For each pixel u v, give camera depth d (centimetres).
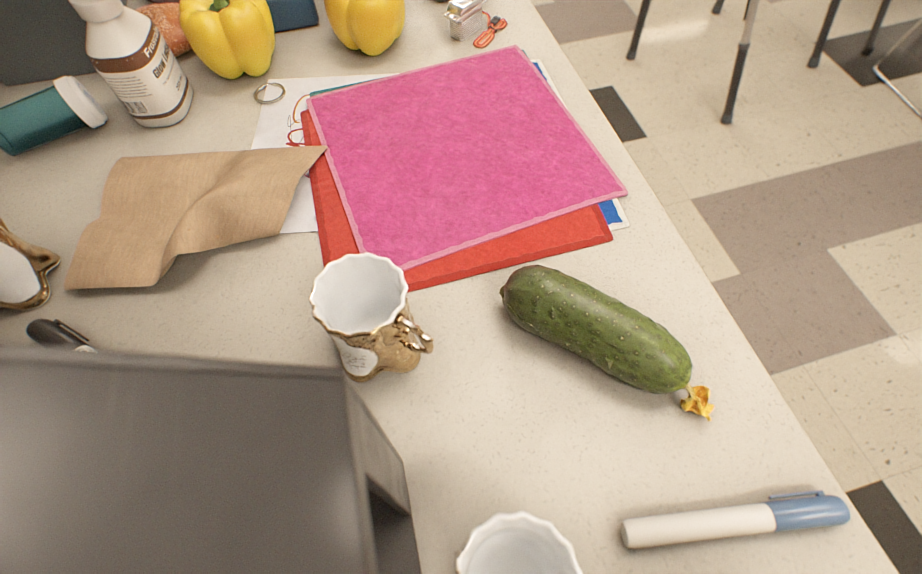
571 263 40.3
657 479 31.7
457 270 39.7
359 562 14.8
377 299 35.8
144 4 59.9
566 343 34.0
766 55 200.0
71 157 46.7
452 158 45.4
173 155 46.2
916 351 133.3
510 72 51.8
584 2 220.2
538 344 36.7
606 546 29.8
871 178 165.4
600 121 49.0
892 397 126.8
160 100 46.3
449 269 39.7
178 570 12.0
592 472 32.0
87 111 46.0
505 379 35.3
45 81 52.4
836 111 182.5
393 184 43.8
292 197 40.5
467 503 31.0
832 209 158.7
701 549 29.6
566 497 31.2
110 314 38.1
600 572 29.1
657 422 33.6
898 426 123.0
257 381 15.8
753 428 33.4
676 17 214.0
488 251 40.5
